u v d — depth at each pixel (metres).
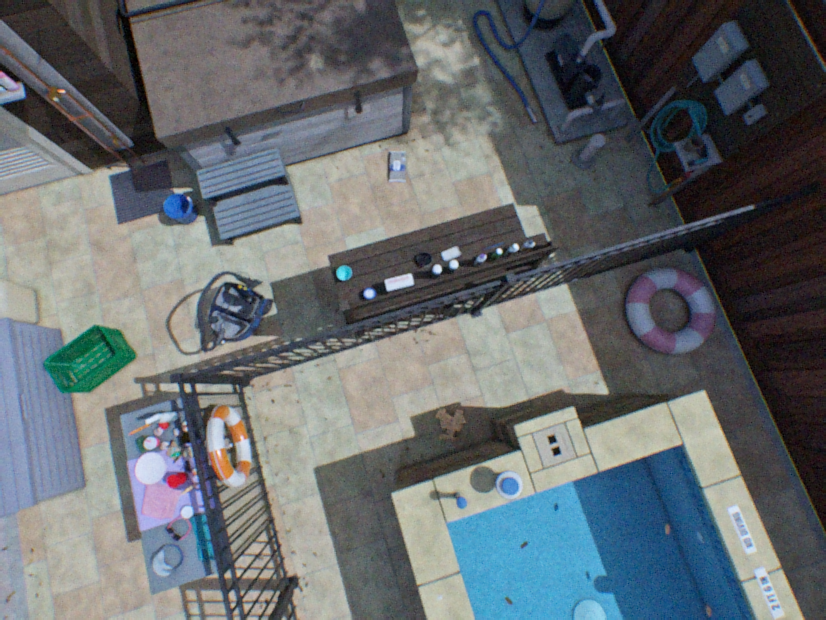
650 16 3.990
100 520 3.751
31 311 4.002
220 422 2.891
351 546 3.733
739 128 3.210
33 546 3.707
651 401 3.412
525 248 2.843
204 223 4.271
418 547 2.893
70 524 3.743
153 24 3.542
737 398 4.003
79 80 3.325
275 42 3.532
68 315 4.086
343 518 3.775
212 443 2.781
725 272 4.036
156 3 3.583
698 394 3.102
